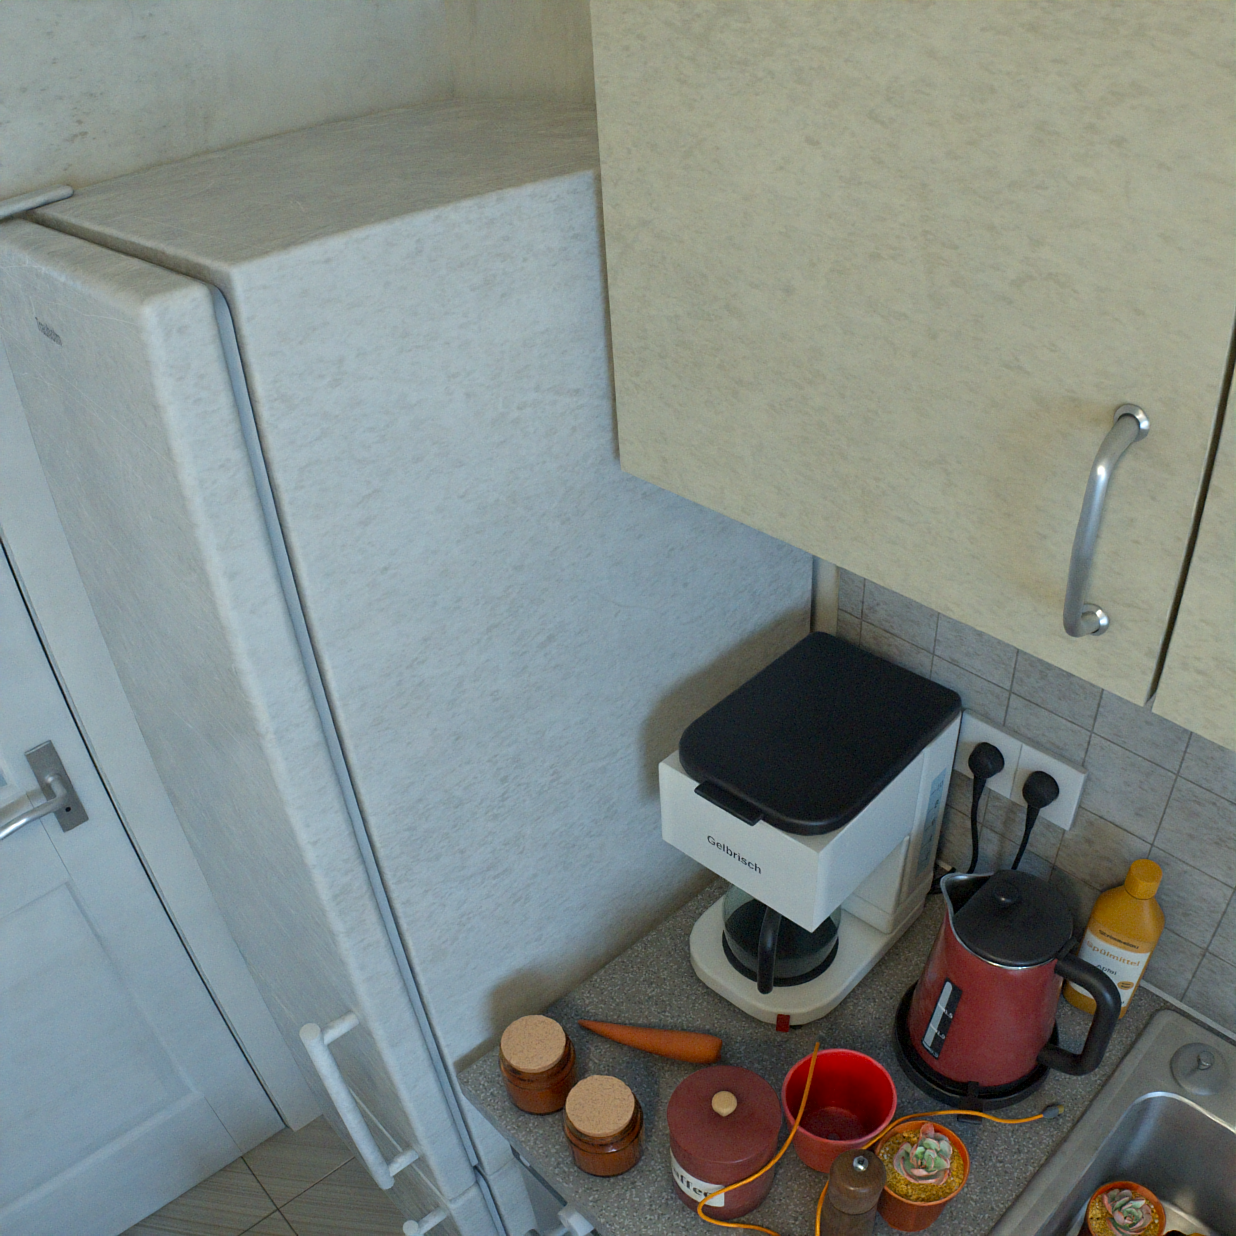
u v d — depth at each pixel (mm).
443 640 853
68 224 862
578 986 1165
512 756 966
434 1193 1256
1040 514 597
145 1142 1684
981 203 536
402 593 805
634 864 1181
